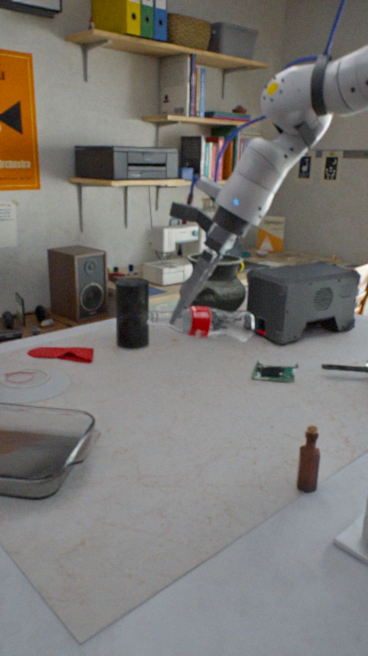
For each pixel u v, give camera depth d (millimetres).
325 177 3377
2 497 889
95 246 2830
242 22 3143
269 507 879
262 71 3357
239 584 723
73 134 2584
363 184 3202
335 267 1768
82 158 2532
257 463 1004
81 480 940
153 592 704
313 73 677
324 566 758
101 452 1029
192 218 795
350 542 790
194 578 732
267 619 670
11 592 702
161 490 917
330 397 1288
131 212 2936
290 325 1614
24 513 851
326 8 3155
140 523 834
